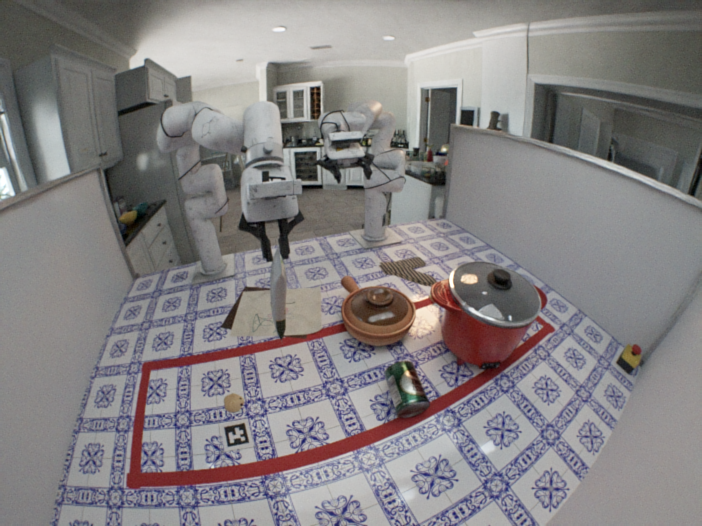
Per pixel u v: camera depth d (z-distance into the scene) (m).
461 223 1.326
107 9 0.647
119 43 1.131
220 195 0.800
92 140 0.930
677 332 0.284
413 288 0.873
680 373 0.180
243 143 0.456
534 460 0.326
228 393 0.508
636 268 0.470
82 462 0.235
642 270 0.448
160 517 0.216
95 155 0.991
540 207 0.832
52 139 0.618
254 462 0.370
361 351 0.643
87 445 0.274
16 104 0.380
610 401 0.376
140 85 1.183
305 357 0.623
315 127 4.777
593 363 0.498
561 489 0.249
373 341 0.611
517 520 0.229
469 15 1.507
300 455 0.396
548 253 0.837
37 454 0.156
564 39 1.107
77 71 0.611
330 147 0.652
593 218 0.611
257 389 0.528
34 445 0.159
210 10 1.274
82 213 0.535
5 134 0.378
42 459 0.161
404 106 4.365
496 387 0.511
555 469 0.291
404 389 0.468
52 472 0.167
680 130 1.322
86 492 0.186
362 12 1.775
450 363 0.594
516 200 0.944
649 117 1.744
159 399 0.451
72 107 0.665
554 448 0.333
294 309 0.779
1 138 0.370
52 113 0.553
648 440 0.154
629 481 0.125
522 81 1.733
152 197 1.697
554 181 0.736
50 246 0.369
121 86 1.102
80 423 0.310
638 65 0.666
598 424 0.338
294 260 1.034
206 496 0.284
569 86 1.317
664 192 0.335
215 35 1.858
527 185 0.867
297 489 0.332
